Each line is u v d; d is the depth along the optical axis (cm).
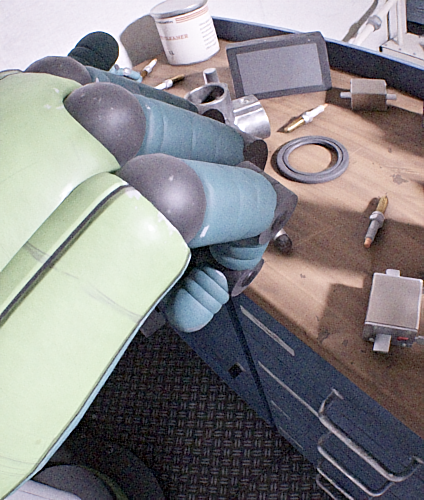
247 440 108.8
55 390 5.1
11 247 5.4
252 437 109.1
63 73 7.3
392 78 54.2
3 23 62.2
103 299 5.1
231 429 112.1
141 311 5.6
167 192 5.5
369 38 132.1
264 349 54.1
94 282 5.1
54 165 5.7
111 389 129.2
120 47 80.9
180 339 135.8
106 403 126.2
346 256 38.6
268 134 49.7
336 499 77.1
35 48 69.3
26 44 67.7
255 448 106.7
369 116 51.8
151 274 5.4
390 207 41.0
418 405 27.8
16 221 5.4
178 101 10.4
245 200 7.2
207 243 6.9
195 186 5.9
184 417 117.8
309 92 58.4
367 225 40.3
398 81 53.7
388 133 48.7
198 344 105.0
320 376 42.4
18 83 6.6
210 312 10.4
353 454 53.3
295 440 86.5
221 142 9.0
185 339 116.7
